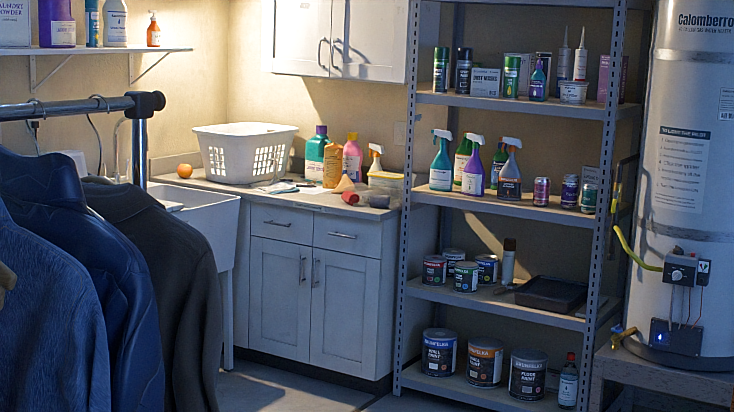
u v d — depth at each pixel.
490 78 3.885
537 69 3.802
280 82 4.885
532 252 4.317
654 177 3.470
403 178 4.227
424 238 4.414
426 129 4.497
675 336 3.457
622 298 4.093
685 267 3.336
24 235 1.256
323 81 4.750
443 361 4.227
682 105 3.341
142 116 1.562
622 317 4.147
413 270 4.358
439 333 4.286
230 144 4.440
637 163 3.992
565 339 4.300
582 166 3.893
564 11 4.069
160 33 4.230
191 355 1.441
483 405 4.052
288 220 4.275
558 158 4.185
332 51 4.268
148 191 4.458
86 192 1.506
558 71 3.976
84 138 4.226
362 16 4.221
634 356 3.601
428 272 4.157
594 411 3.641
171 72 4.664
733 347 3.459
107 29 3.978
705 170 3.327
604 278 4.162
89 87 4.209
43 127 4.014
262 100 4.961
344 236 4.081
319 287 4.245
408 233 4.107
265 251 4.370
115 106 1.513
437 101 3.941
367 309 4.131
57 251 1.240
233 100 5.059
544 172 4.228
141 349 1.308
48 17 3.677
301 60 4.414
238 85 5.026
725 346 3.448
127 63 4.393
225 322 4.424
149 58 4.516
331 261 4.189
